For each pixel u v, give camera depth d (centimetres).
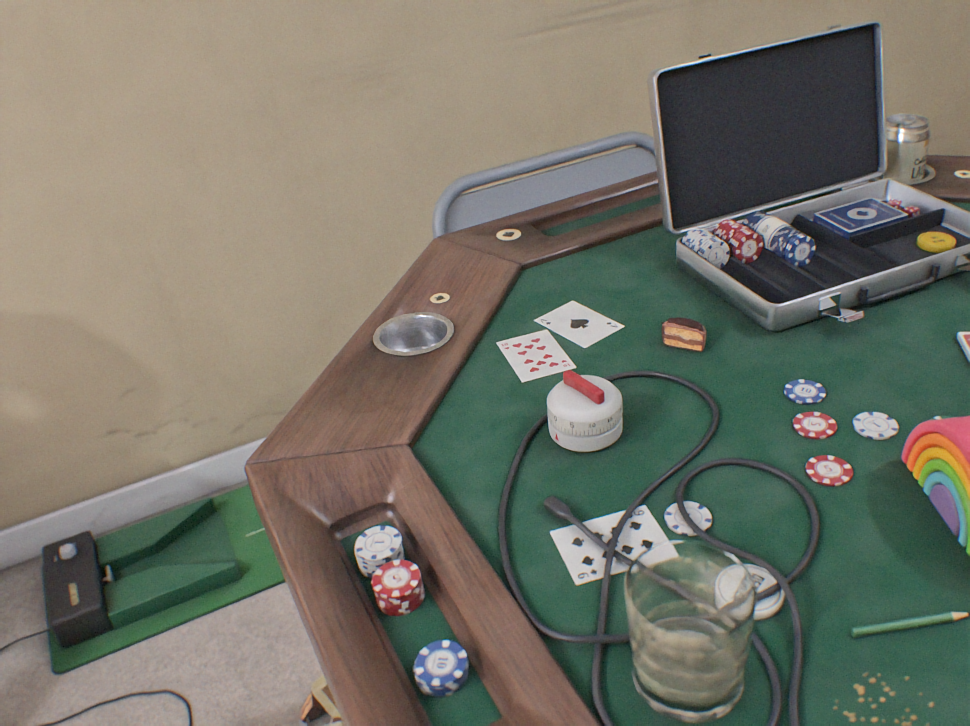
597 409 83.1
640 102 208.4
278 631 168.2
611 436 84.8
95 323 175.0
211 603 174.8
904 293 102.8
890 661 63.7
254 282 185.7
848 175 121.2
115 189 165.3
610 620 68.7
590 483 81.8
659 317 104.7
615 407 84.0
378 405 93.3
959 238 111.9
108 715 156.2
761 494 78.7
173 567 178.0
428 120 186.5
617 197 132.9
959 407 86.2
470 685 65.7
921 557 71.3
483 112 191.4
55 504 188.7
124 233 169.6
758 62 111.9
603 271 115.4
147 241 172.2
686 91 109.5
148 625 171.6
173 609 174.4
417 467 84.3
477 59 185.3
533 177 141.9
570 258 119.3
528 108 195.8
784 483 79.6
